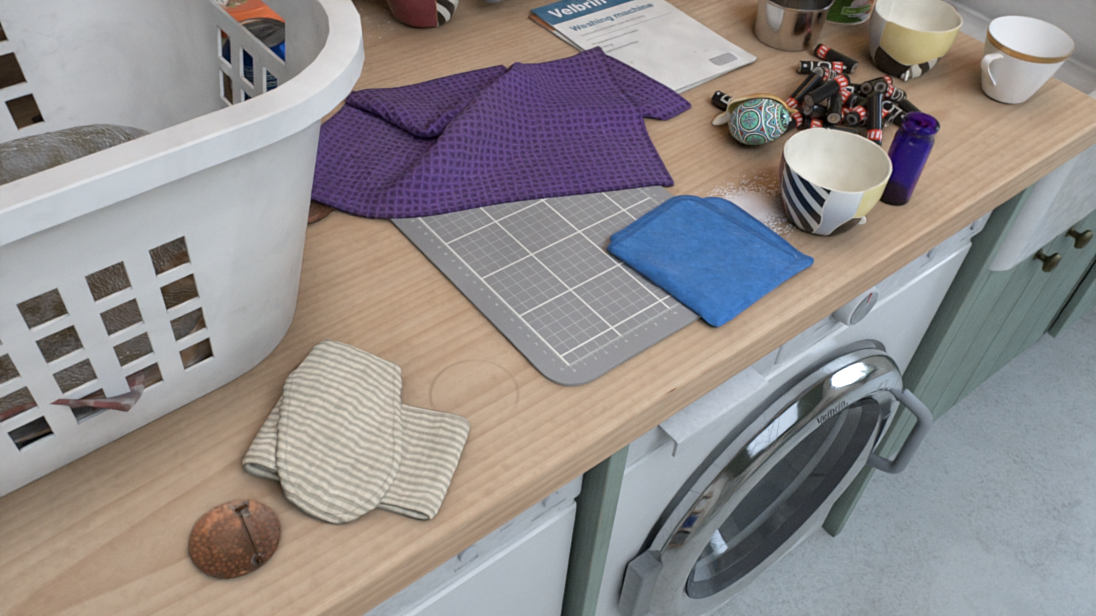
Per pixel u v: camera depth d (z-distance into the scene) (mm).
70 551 540
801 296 730
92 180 414
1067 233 1423
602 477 779
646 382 658
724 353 683
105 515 558
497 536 750
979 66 1004
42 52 690
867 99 880
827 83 869
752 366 885
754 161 855
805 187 740
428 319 689
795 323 730
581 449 617
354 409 599
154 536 550
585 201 793
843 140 792
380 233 753
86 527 552
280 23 750
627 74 932
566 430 624
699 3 1068
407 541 558
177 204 480
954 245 1066
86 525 553
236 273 552
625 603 1066
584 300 708
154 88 732
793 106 900
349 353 630
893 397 1146
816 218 757
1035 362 1950
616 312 701
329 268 721
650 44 984
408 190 769
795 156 798
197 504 567
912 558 1600
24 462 550
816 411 987
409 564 559
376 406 607
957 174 860
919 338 1241
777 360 925
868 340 1120
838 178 810
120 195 427
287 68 597
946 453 1766
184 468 585
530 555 831
